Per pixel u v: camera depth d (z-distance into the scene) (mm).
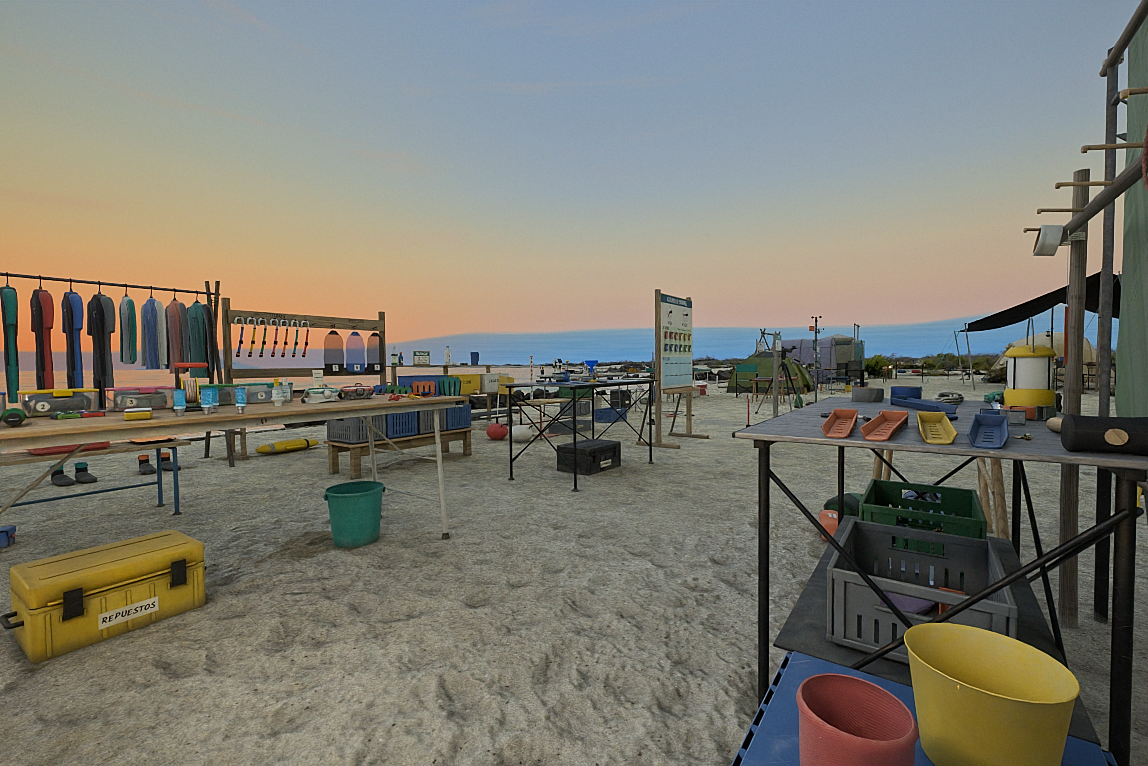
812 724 512
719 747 1162
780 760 625
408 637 1650
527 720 1258
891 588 974
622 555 2336
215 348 4652
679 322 5677
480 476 4036
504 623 1732
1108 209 1651
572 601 1887
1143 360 1375
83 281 4001
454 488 3650
